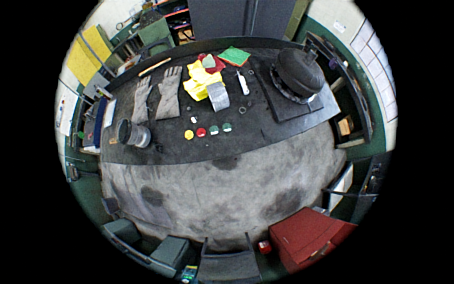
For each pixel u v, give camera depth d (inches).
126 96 18.94
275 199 36.80
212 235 28.01
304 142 47.54
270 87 18.14
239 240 26.10
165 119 16.72
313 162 42.68
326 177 37.26
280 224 26.79
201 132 15.16
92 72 10.02
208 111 17.31
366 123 14.97
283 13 14.48
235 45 23.23
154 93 18.83
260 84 19.52
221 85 13.81
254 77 20.16
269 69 20.00
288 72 13.19
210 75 20.05
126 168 39.14
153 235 20.13
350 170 26.38
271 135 15.88
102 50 10.63
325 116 17.21
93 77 11.20
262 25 19.48
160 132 15.84
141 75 21.40
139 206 29.76
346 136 39.24
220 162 44.92
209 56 20.28
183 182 40.58
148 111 17.28
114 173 35.30
